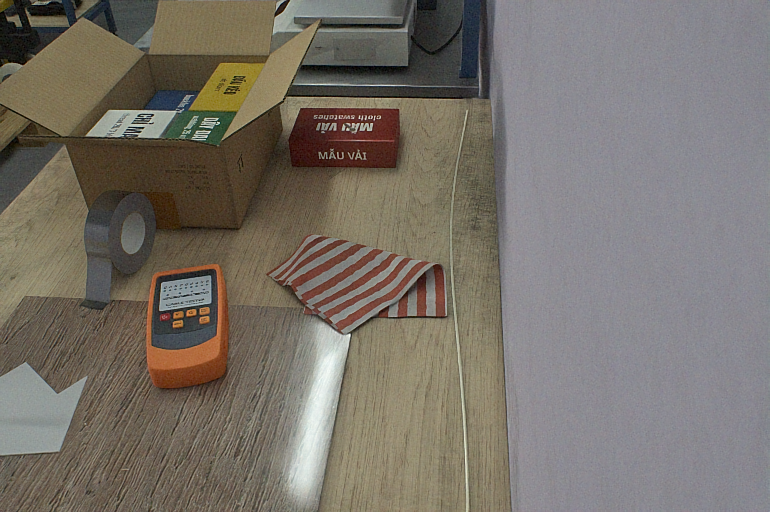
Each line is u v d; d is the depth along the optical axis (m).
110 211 0.816
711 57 0.166
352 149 1.043
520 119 0.656
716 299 0.158
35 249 0.923
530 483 0.483
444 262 0.876
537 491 0.446
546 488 0.408
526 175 0.584
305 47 0.954
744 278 0.143
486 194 0.994
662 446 0.193
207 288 0.793
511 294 0.686
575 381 0.328
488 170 1.044
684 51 0.187
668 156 0.197
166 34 1.110
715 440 0.156
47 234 0.949
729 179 0.153
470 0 1.213
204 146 0.846
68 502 0.620
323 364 0.741
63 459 0.657
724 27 0.159
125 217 0.838
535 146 0.526
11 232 0.956
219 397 0.710
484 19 1.714
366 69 1.348
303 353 0.755
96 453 0.661
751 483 0.137
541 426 0.438
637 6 0.238
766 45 0.137
